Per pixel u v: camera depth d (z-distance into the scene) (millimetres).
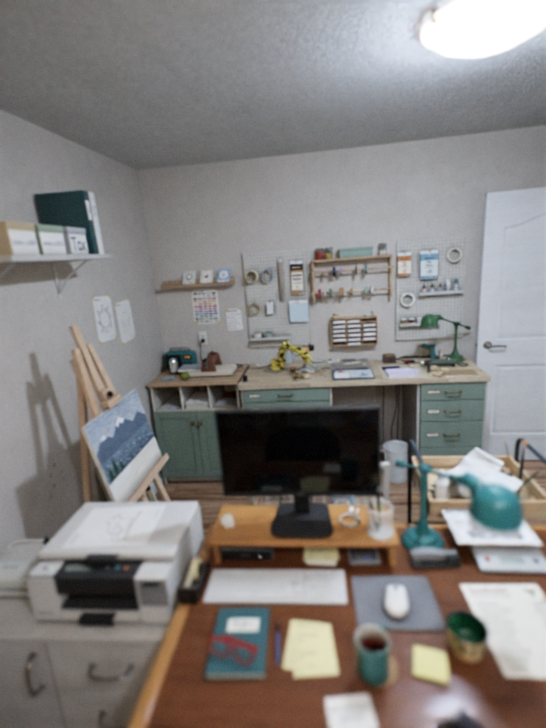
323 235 3226
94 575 1296
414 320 3300
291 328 3420
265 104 2036
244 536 1412
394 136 2828
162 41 1398
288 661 1075
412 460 1860
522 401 3244
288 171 3133
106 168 2779
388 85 1924
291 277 3294
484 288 3064
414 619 1164
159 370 3492
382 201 3119
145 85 1726
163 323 3551
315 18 1329
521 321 3091
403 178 3065
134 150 2687
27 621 1366
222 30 1357
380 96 2055
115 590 1293
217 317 3486
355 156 3060
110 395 1983
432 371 2958
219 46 1455
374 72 1769
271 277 3329
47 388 2098
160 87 1755
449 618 1090
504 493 1039
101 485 2505
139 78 1659
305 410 1351
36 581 1312
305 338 3430
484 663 1040
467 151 2978
